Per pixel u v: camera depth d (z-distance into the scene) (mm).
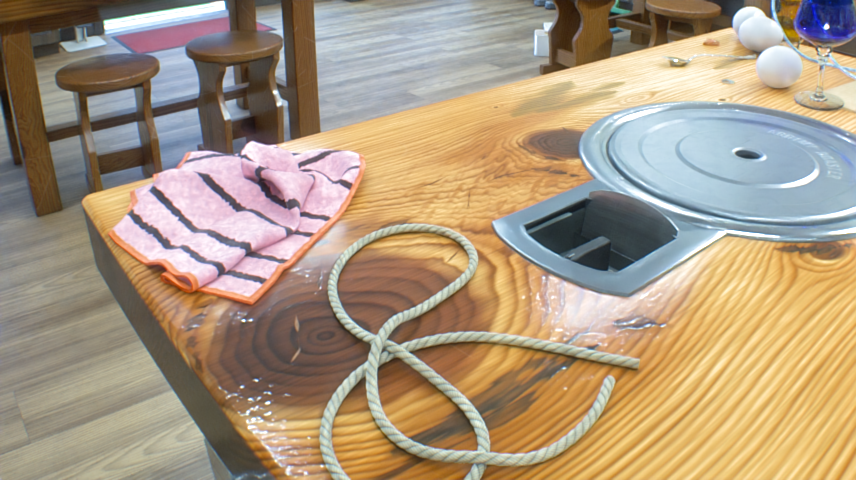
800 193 700
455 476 370
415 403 425
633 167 754
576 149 810
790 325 498
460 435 400
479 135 844
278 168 678
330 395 428
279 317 503
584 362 465
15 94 1911
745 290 543
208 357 454
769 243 612
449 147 809
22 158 1996
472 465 378
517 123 884
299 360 459
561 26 3513
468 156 786
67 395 1334
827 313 509
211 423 451
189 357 455
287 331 488
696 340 485
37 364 1413
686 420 410
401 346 467
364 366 447
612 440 396
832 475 358
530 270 573
